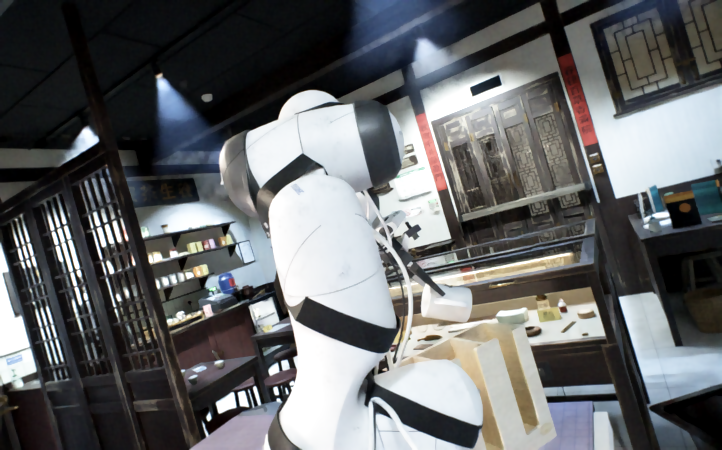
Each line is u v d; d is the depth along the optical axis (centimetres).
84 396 285.5
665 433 215.9
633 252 424.9
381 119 47.4
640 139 410.3
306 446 44.8
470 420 47.5
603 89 419.4
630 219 393.2
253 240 661.1
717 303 298.2
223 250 606.7
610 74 416.4
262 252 656.4
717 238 281.9
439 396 47.5
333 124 47.6
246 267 634.9
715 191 310.5
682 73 386.7
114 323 263.2
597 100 422.9
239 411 289.7
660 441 211.3
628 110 409.4
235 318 519.7
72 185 263.2
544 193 448.5
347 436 44.7
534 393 100.8
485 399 101.4
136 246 239.0
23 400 355.3
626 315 382.1
